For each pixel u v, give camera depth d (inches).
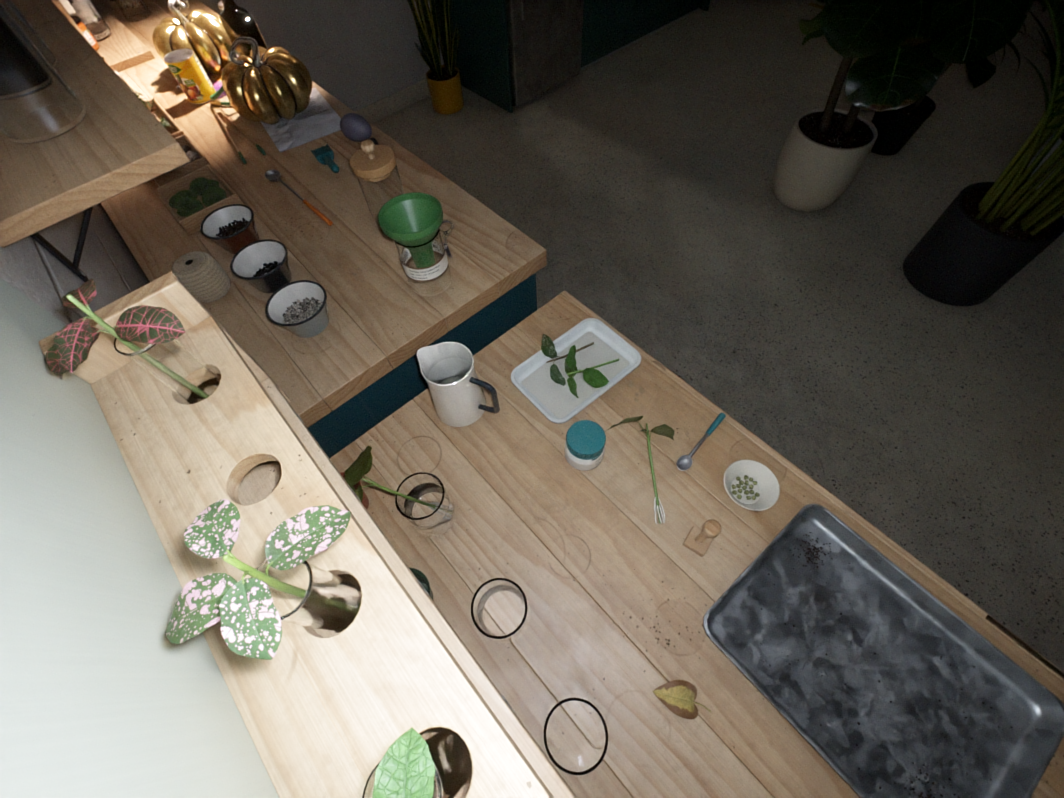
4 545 7.31
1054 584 54.49
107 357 13.91
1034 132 59.58
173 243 38.03
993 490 60.48
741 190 93.32
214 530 7.66
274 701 9.62
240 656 10.08
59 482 9.61
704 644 23.64
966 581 55.19
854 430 65.80
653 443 29.43
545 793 8.65
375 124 112.63
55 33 24.09
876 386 69.19
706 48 123.51
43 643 6.73
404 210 30.69
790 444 65.23
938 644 23.03
